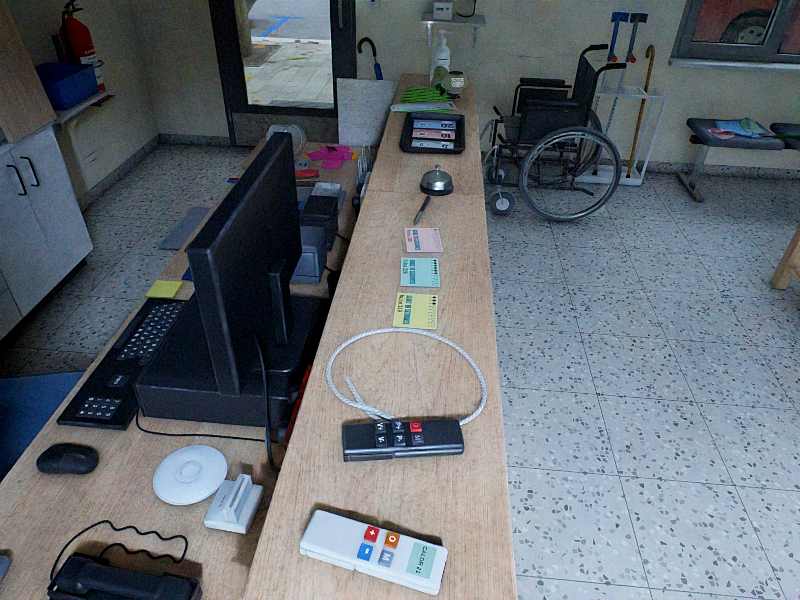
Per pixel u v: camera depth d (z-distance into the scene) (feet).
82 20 10.918
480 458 2.437
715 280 9.858
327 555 2.012
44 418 5.018
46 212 8.365
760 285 9.765
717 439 6.970
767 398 7.562
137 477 3.502
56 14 10.177
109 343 4.506
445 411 2.651
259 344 3.334
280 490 2.285
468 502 2.261
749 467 6.637
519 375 7.811
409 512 2.218
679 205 12.210
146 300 4.892
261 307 3.550
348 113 7.774
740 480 6.486
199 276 2.772
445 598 1.952
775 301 9.388
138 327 4.589
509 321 8.785
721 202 12.383
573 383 7.709
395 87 7.507
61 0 10.280
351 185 6.983
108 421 3.786
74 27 9.907
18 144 7.624
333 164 7.475
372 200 4.410
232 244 2.953
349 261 3.688
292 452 2.439
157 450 3.672
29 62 7.644
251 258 3.282
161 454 3.647
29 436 4.884
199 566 3.056
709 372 7.950
